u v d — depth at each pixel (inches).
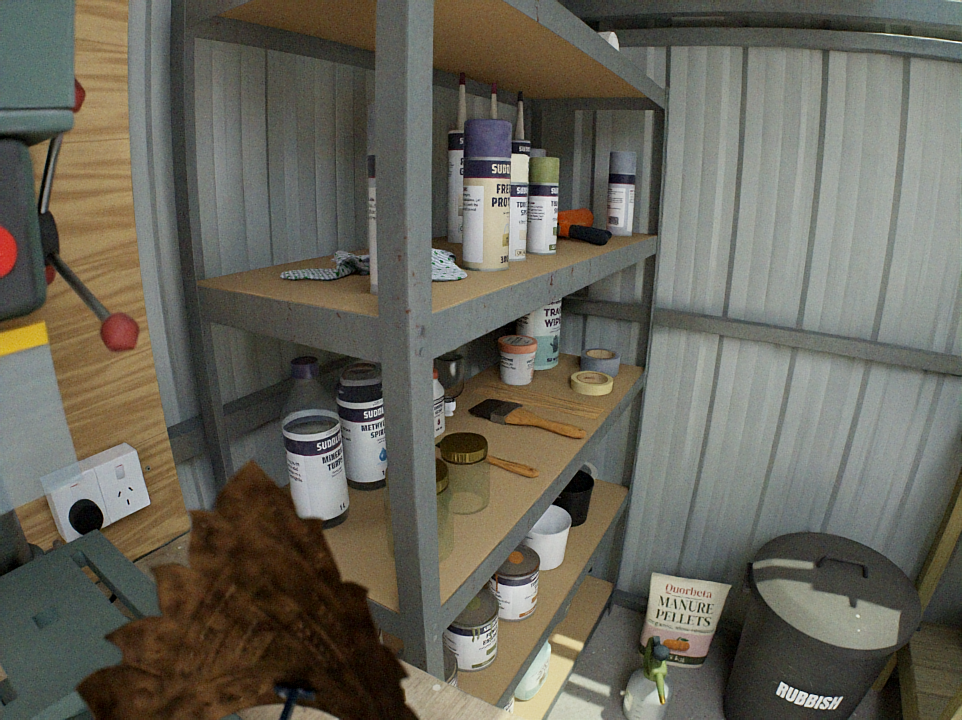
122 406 22.60
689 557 62.54
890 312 45.24
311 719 16.75
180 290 27.22
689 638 54.90
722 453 57.47
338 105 34.38
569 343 63.86
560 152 57.96
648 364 56.60
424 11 15.75
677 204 53.27
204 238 27.47
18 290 7.83
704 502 59.89
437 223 47.28
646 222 55.88
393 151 16.72
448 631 35.44
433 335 19.76
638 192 54.91
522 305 26.15
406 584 22.08
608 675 56.39
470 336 22.17
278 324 21.84
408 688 18.54
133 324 11.50
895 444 47.57
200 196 26.72
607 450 64.53
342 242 37.34
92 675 7.44
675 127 51.18
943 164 39.44
